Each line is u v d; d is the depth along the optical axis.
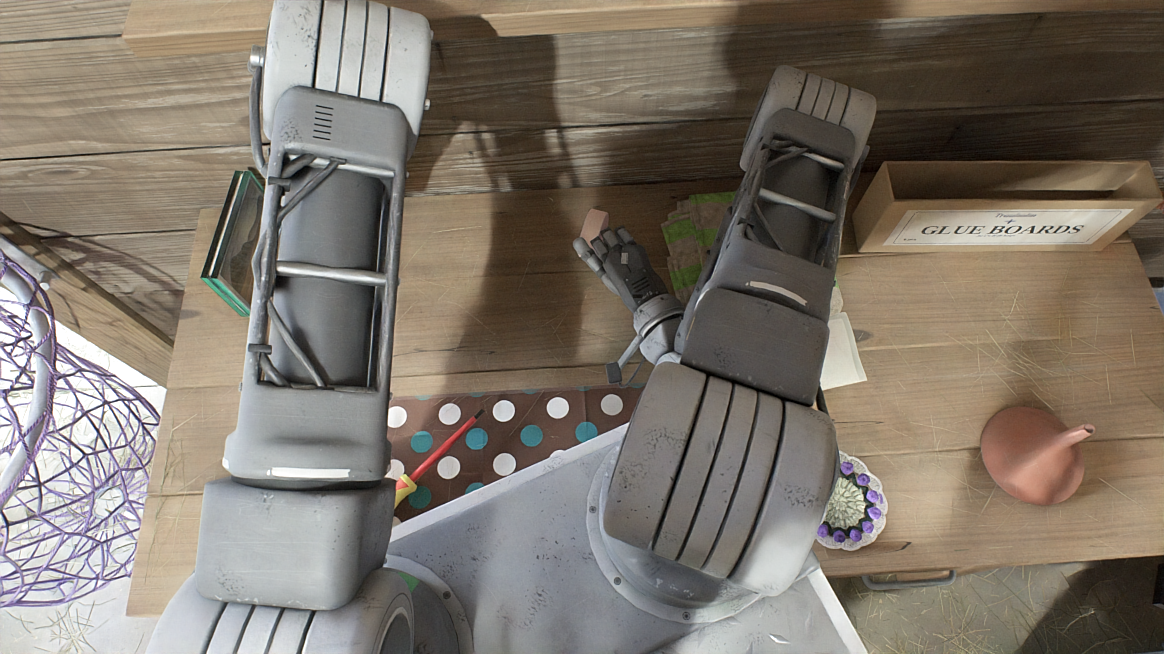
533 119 0.950
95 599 1.663
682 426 0.397
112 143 0.943
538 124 0.960
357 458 0.383
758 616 0.584
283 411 0.376
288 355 0.397
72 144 0.940
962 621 1.623
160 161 0.982
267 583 0.363
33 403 0.883
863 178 1.088
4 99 0.859
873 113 0.608
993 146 1.056
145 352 1.513
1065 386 0.949
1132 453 0.910
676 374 0.424
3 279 0.957
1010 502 0.888
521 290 1.016
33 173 0.988
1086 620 1.619
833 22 0.826
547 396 0.951
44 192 1.028
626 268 0.883
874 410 0.939
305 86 0.416
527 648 0.541
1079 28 0.852
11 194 1.027
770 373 0.434
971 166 0.947
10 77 0.828
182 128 0.926
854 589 1.655
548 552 0.569
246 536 0.365
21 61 0.807
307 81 0.417
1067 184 0.984
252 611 0.369
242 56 0.823
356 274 0.413
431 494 0.900
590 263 0.909
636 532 0.409
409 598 0.431
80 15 0.755
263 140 0.957
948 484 0.898
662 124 0.979
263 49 0.442
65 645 1.623
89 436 1.824
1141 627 1.611
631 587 0.556
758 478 0.385
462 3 0.586
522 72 0.872
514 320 0.998
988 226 0.970
